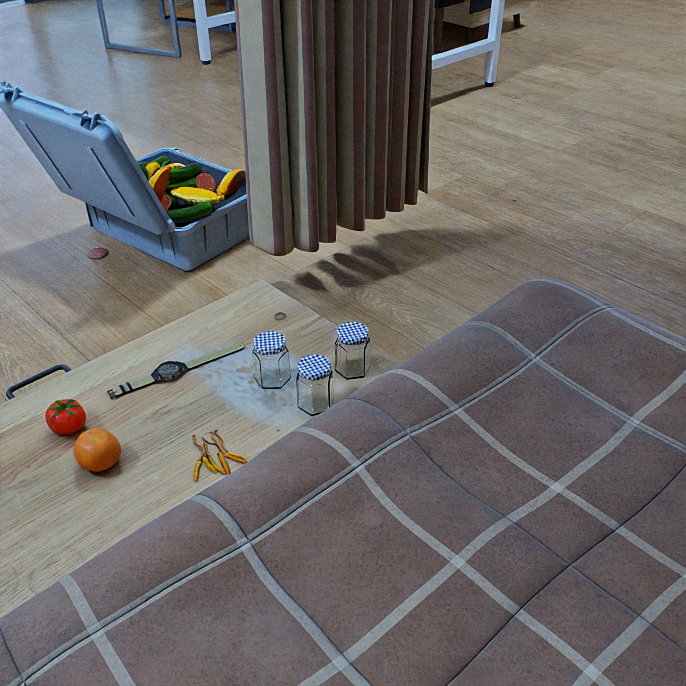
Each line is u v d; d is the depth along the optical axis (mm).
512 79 3767
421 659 726
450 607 770
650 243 2474
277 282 2317
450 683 706
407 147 2243
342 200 2185
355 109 2000
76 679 708
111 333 2120
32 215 2687
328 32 1819
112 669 718
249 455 1110
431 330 2111
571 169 2929
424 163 2356
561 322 1128
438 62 3352
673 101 3495
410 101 2159
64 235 2569
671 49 4121
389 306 2207
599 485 896
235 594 781
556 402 1013
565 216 2628
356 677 712
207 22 3910
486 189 2802
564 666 718
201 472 1085
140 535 850
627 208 2669
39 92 3709
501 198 2743
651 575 797
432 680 709
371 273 2351
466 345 1093
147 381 1240
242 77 1862
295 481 882
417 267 2375
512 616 761
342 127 2050
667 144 3107
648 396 1019
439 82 3746
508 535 840
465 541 835
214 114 3443
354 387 1228
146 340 1336
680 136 3171
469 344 1095
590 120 3325
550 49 4150
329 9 1788
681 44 4190
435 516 863
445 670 716
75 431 1142
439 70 3892
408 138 2226
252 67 1815
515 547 827
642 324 1130
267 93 1826
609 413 995
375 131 2109
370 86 2036
